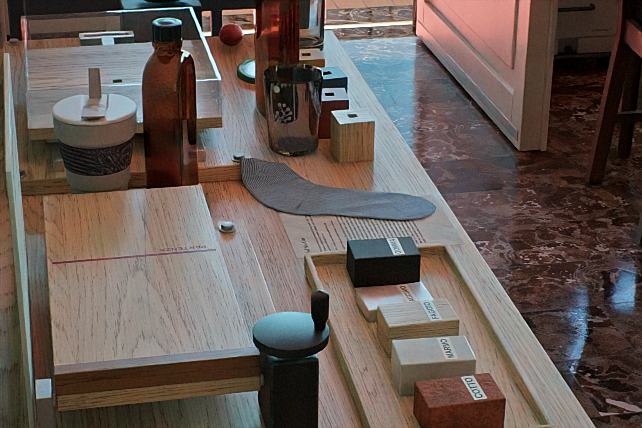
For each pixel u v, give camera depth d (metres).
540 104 3.731
